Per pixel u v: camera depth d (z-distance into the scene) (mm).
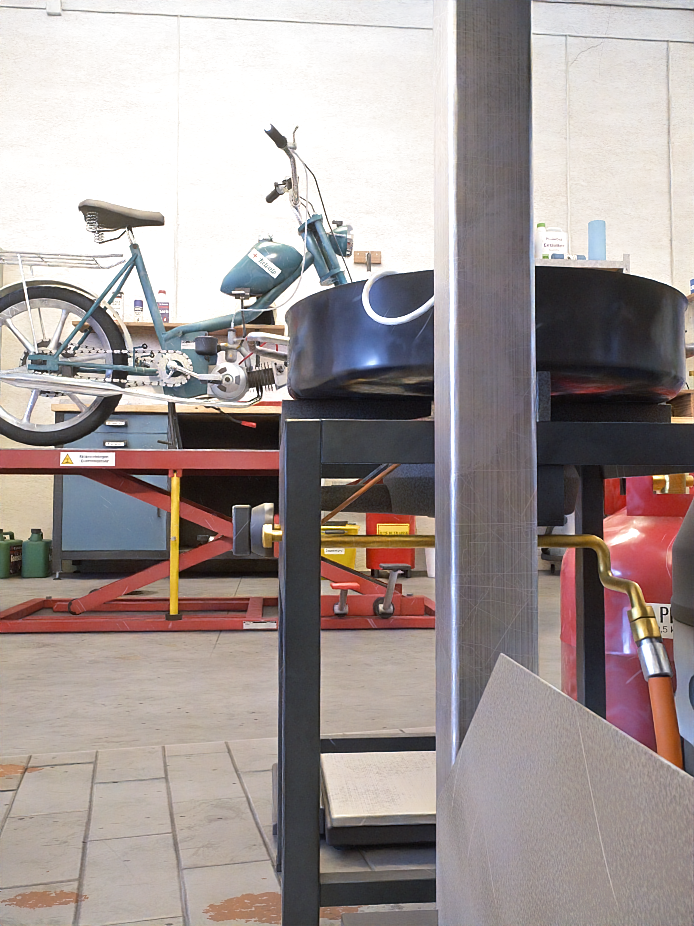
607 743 143
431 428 568
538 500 576
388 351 608
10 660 2032
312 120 4840
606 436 579
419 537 605
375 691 1706
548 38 4992
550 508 577
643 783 130
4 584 3906
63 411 4169
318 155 4833
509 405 369
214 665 1975
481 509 365
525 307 372
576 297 590
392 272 607
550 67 4984
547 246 4689
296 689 551
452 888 264
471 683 361
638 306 612
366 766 1079
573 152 4968
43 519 4592
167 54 4786
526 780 188
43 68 4721
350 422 564
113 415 4188
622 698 1000
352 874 563
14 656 2085
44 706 1576
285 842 546
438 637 389
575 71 4996
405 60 4908
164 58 4784
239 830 983
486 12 377
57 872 870
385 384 643
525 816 189
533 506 368
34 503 4592
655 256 4979
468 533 364
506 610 364
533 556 366
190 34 4804
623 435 580
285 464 559
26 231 4665
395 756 1122
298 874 545
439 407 390
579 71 4998
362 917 336
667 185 5009
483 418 367
